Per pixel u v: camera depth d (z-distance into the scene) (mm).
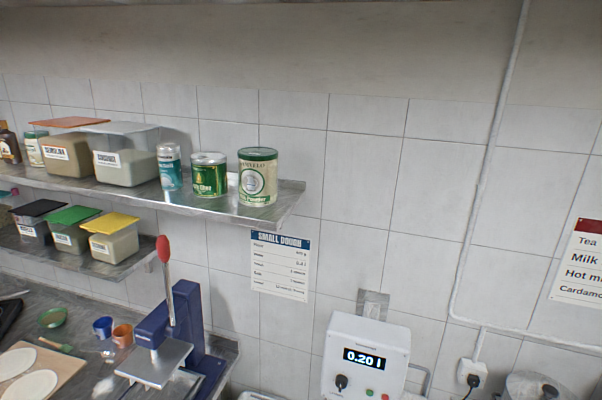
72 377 1436
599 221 956
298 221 1269
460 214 1075
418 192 1093
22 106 1512
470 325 1193
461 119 984
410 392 1305
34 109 1495
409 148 1056
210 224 1405
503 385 1232
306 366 1506
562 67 876
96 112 1393
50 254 1399
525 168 975
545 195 982
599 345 1077
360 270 1257
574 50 857
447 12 913
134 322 1753
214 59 1164
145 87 1280
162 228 1496
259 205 1041
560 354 1127
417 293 1215
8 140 1326
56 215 1390
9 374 1417
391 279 1229
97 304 1800
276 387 1613
